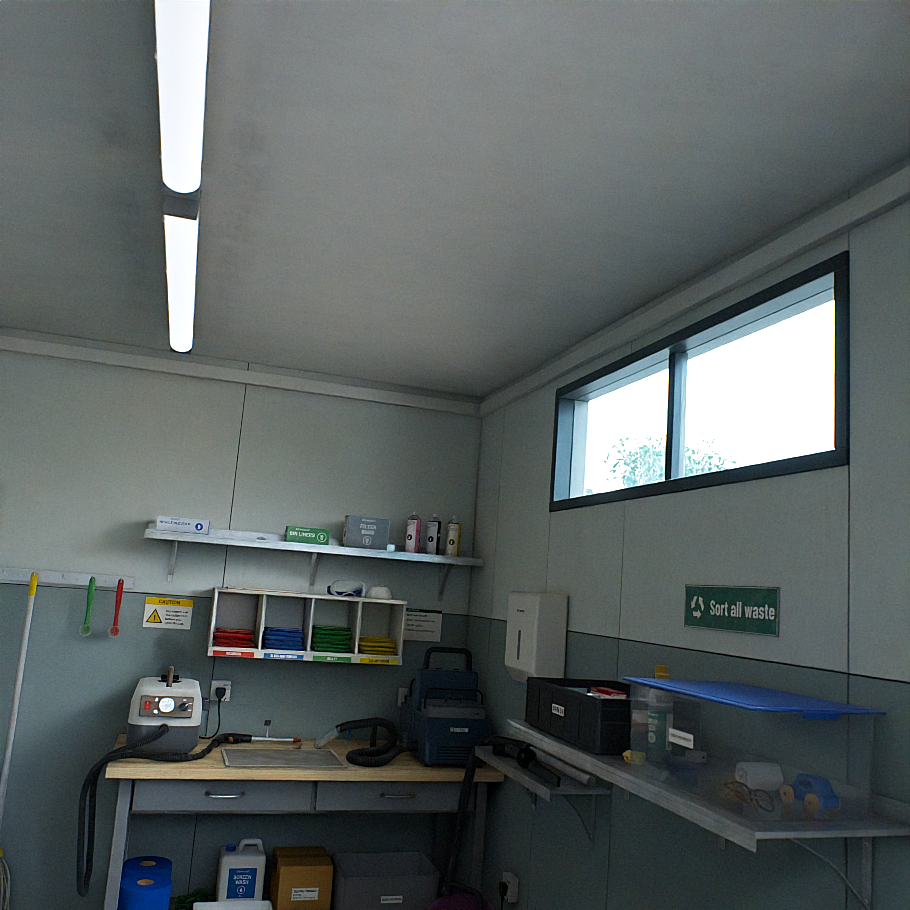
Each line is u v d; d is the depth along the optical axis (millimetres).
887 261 1820
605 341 3013
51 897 3467
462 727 3466
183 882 3626
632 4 1411
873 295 1848
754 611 2098
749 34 1461
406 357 3697
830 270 1976
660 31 1472
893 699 1668
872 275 1857
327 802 3269
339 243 2507
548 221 2255
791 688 1947
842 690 1798
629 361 2870
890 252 1815
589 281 2657
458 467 4250
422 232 2385
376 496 4102
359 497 4076
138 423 3810
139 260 2766
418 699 3619
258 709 3811
